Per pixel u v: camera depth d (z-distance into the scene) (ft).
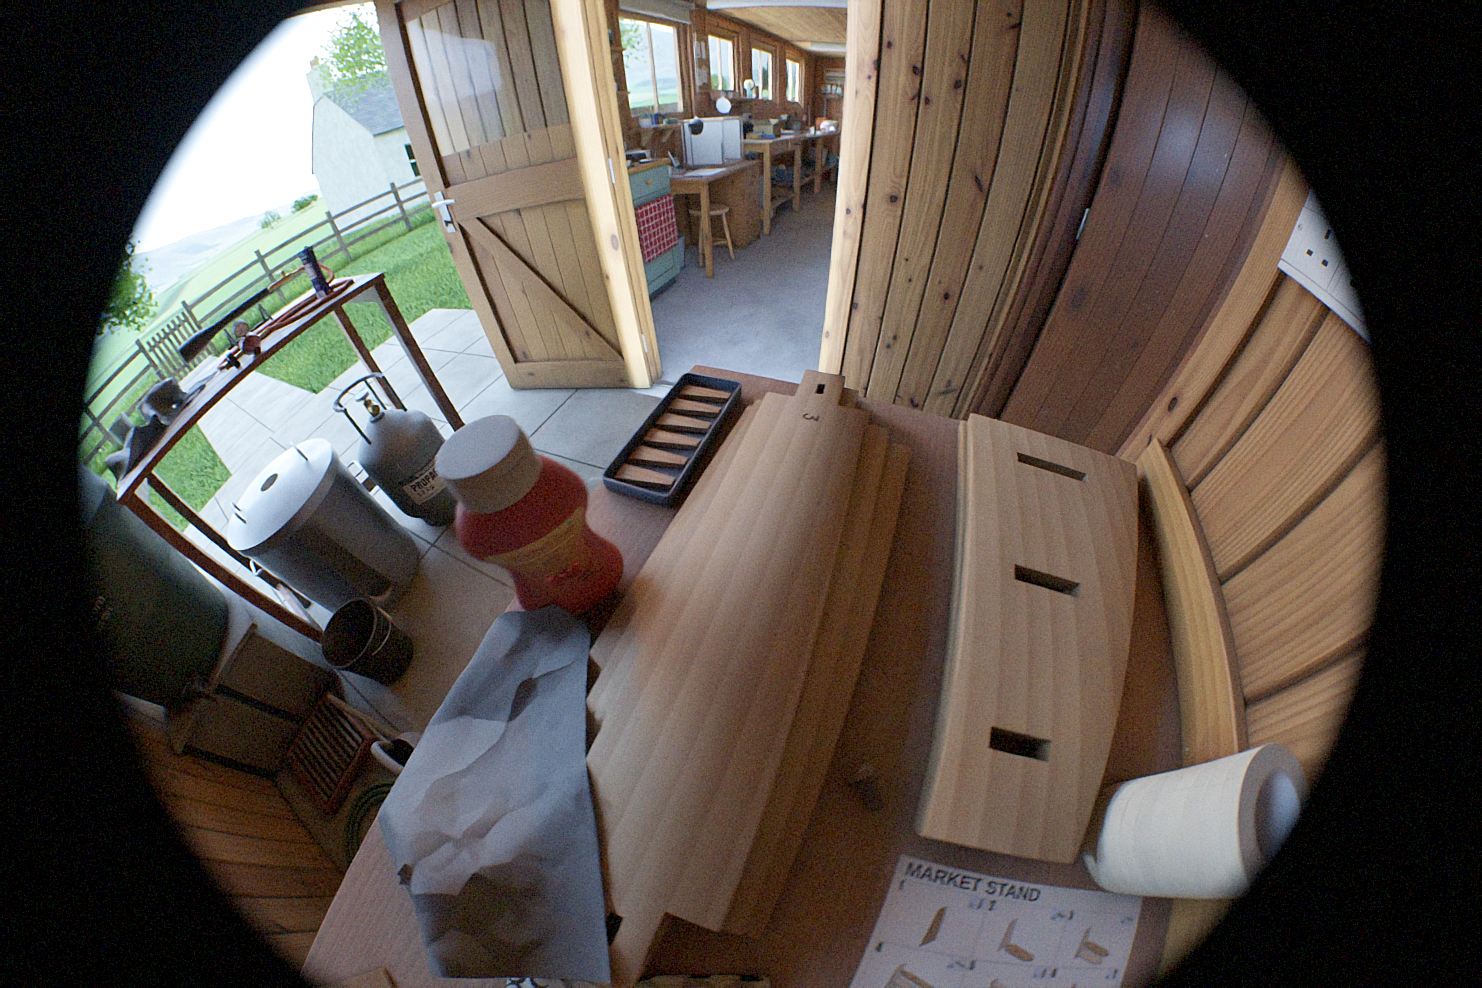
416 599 4.121
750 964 0.538
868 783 0.742
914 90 2.543
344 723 2.973
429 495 4.335
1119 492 1.132
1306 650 0.416
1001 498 1.144
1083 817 0.576
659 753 0.716
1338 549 0.384
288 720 2.840
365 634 3.561
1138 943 0.389
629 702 0.783
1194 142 1.480
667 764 0.702
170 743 1.524
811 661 0.873
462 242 4.643
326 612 3.958
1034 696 0.768
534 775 0.725
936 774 0.704
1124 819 0.522
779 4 6.108
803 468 1.188
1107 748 0.659
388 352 8.549
